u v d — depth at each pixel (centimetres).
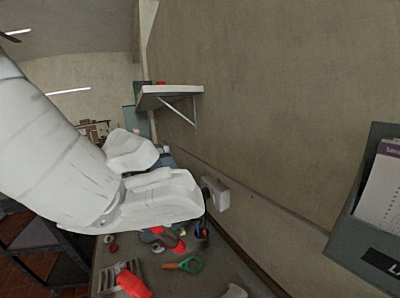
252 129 27.0
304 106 16.8
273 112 21.7
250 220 33.3
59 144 6.1
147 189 10.9
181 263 38.4
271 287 27.0
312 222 18.0
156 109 115.9
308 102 16.1
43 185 5.2
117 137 12.5
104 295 26.4
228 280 32.6
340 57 10.9
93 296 25.5
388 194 7.0
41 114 5.2
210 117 40.4
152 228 17.9
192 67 43.0
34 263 73.4
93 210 7.9
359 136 11.3
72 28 129.0
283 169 22.3
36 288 54.0
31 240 48.0
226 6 22.9
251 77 23.8
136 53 221.0
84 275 66.7
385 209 7.0
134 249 44.3
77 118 232.1
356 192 9.7
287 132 20.2
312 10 11.2
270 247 27.9
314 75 14.3
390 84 7.3
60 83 196.4
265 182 26.6
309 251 18.7
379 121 9.1
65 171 6.3
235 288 26.1
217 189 38.8
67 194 6.3
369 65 8.5
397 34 5.2
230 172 37.3
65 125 6.9
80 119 236.0
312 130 16.5
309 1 10.9
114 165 10.1
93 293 26.3
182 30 42.8
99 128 262.2
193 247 45.5
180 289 30.8
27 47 119.2
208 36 31.3
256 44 20.5
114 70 248.4
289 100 18.6
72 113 224.2
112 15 132.7
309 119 16.6
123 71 259.0
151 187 10.8
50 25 104.8
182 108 59.2
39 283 46.5
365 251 7.3
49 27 107.1
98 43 189.8
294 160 20.0
